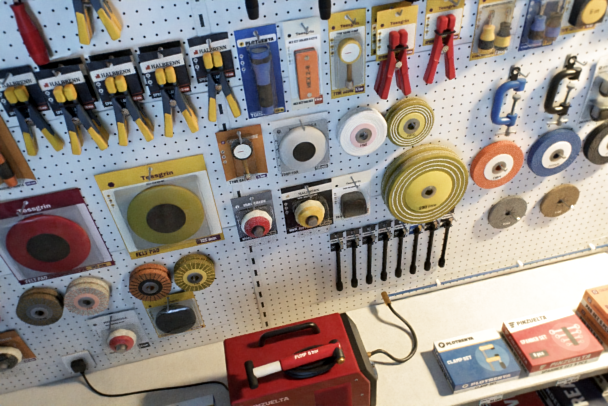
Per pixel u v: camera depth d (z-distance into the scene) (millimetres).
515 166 1400
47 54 958
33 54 941
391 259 1577
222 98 1116
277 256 1462
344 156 1288
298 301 1609
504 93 1240
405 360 1514
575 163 1482
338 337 1349
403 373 1495
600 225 1692
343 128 1188
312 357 1250
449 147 1343
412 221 1394
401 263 1599
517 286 1703
